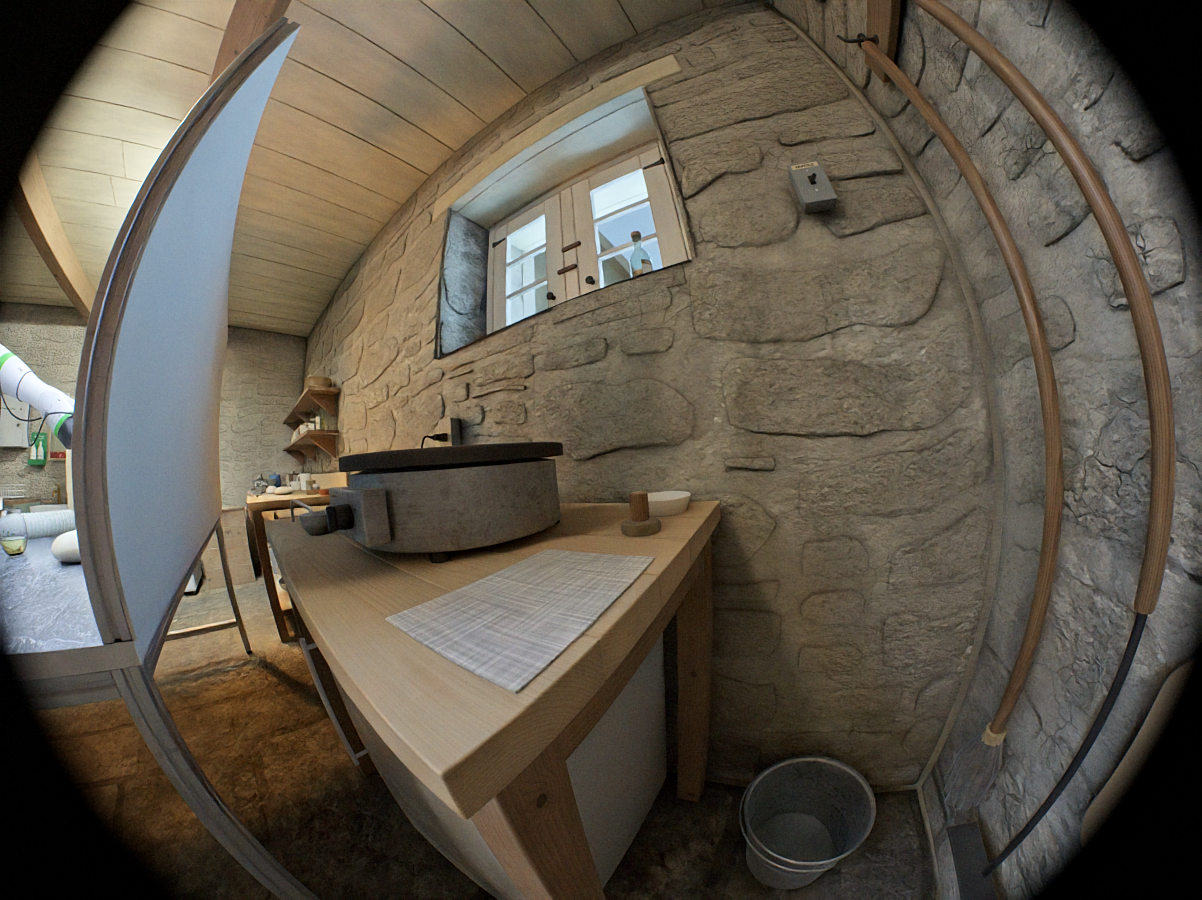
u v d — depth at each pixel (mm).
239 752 337
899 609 426
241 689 623
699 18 578
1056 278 133
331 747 566
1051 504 156
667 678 667
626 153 1029
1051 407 159
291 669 905
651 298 709
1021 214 155
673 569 320
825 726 462
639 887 268
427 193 1369
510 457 398
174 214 128
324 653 164
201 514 488
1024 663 136
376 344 1526
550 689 135
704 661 537
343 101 715
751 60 521
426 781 82
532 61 819
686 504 546
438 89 853
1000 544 337
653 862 335
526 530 421
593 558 346
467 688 130
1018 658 149
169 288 186
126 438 118
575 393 811
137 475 141
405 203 1506
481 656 160
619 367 760
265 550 1161
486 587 272
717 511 583
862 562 476
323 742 573
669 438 687
